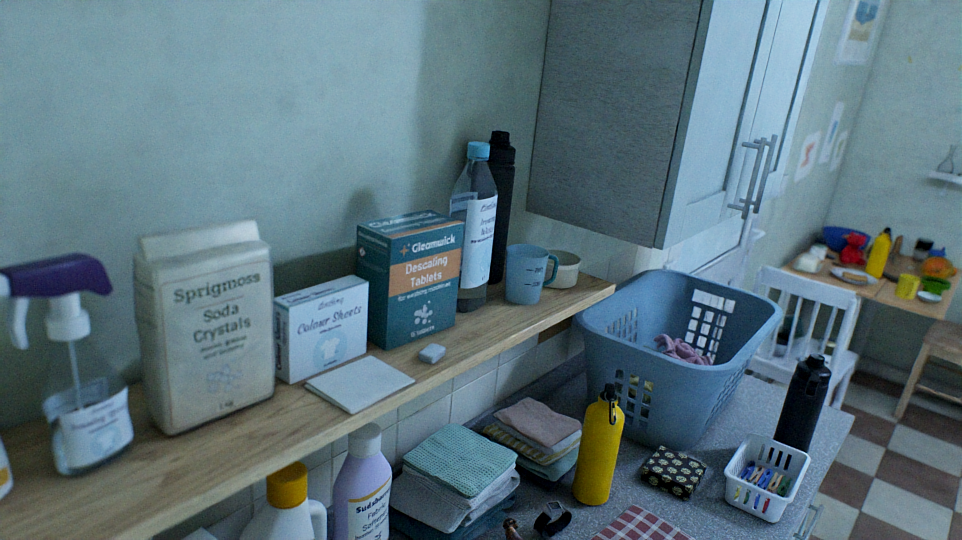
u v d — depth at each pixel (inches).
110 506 24.30
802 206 132.37
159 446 27.64
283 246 36.24
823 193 144.52
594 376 60.39
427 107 41.66
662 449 57.37
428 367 35.69
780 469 57.38
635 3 44.37
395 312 36.41
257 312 29.15
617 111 46.95
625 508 51.85
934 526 108.48
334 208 38.24
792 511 53.39
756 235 111.88
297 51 33.28
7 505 23.88
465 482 44.98
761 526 51.41
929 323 147.39
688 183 47.32
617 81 46.42
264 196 34.34
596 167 48.98
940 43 134.71
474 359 37.53
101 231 28.52
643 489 54.17
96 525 23.41
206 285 26.95
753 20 48.48
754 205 57.24
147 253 25.75
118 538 23.09
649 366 55.97
